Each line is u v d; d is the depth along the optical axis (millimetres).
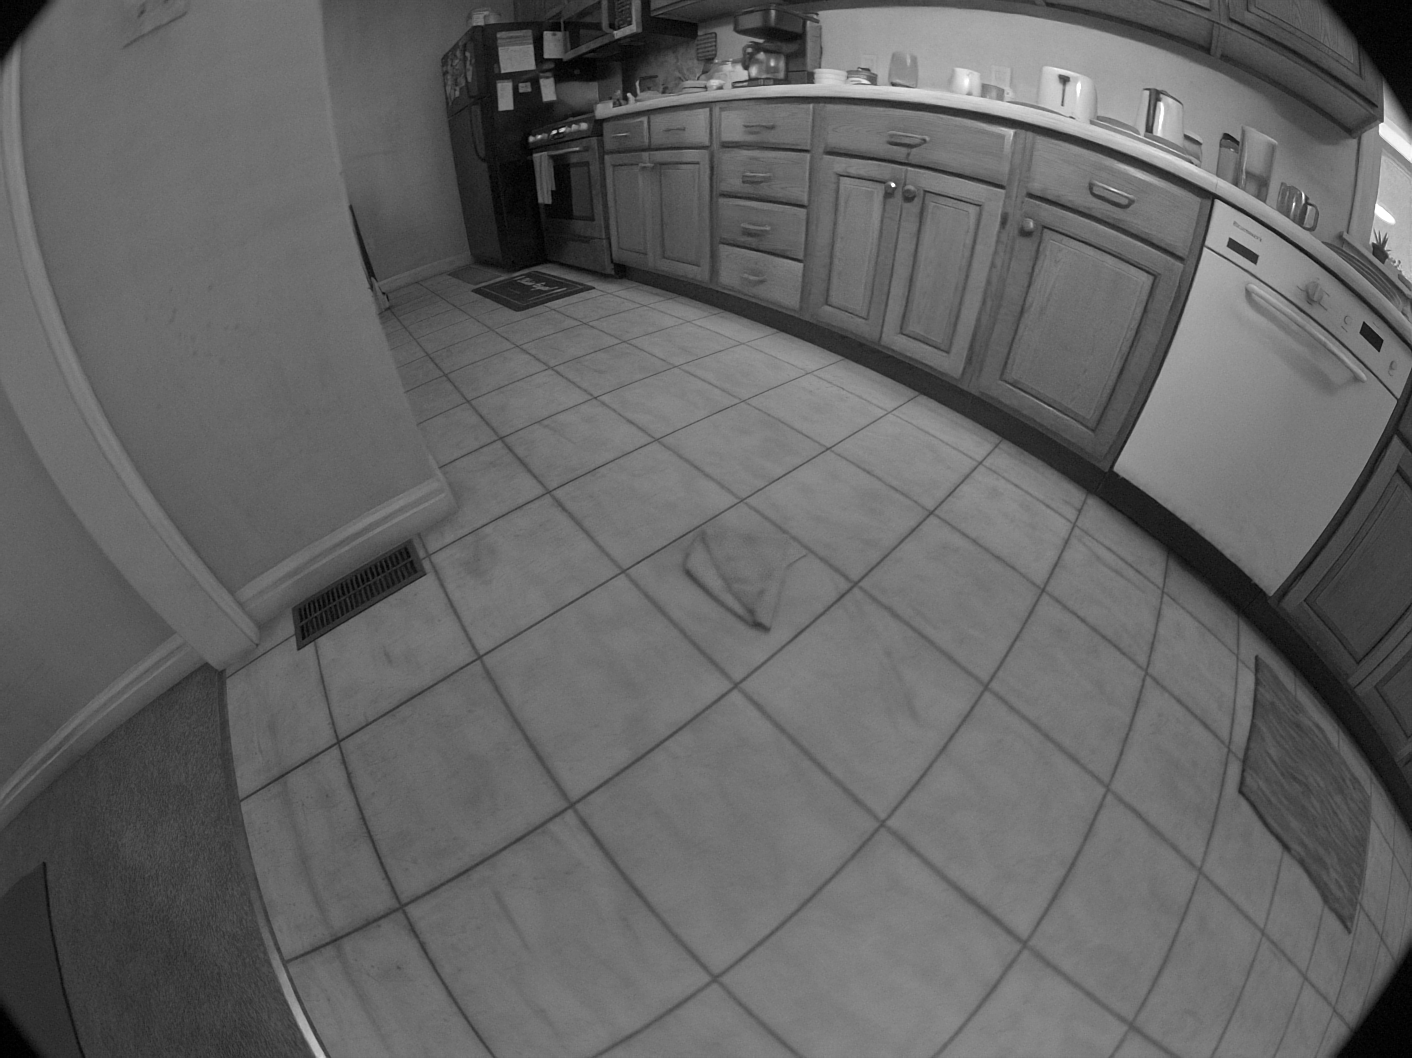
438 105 2113
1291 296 308
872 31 1040
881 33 1024
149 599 502
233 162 338
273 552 741
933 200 921
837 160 1045
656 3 1265
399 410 803
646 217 1788
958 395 1257
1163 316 608
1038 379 954
